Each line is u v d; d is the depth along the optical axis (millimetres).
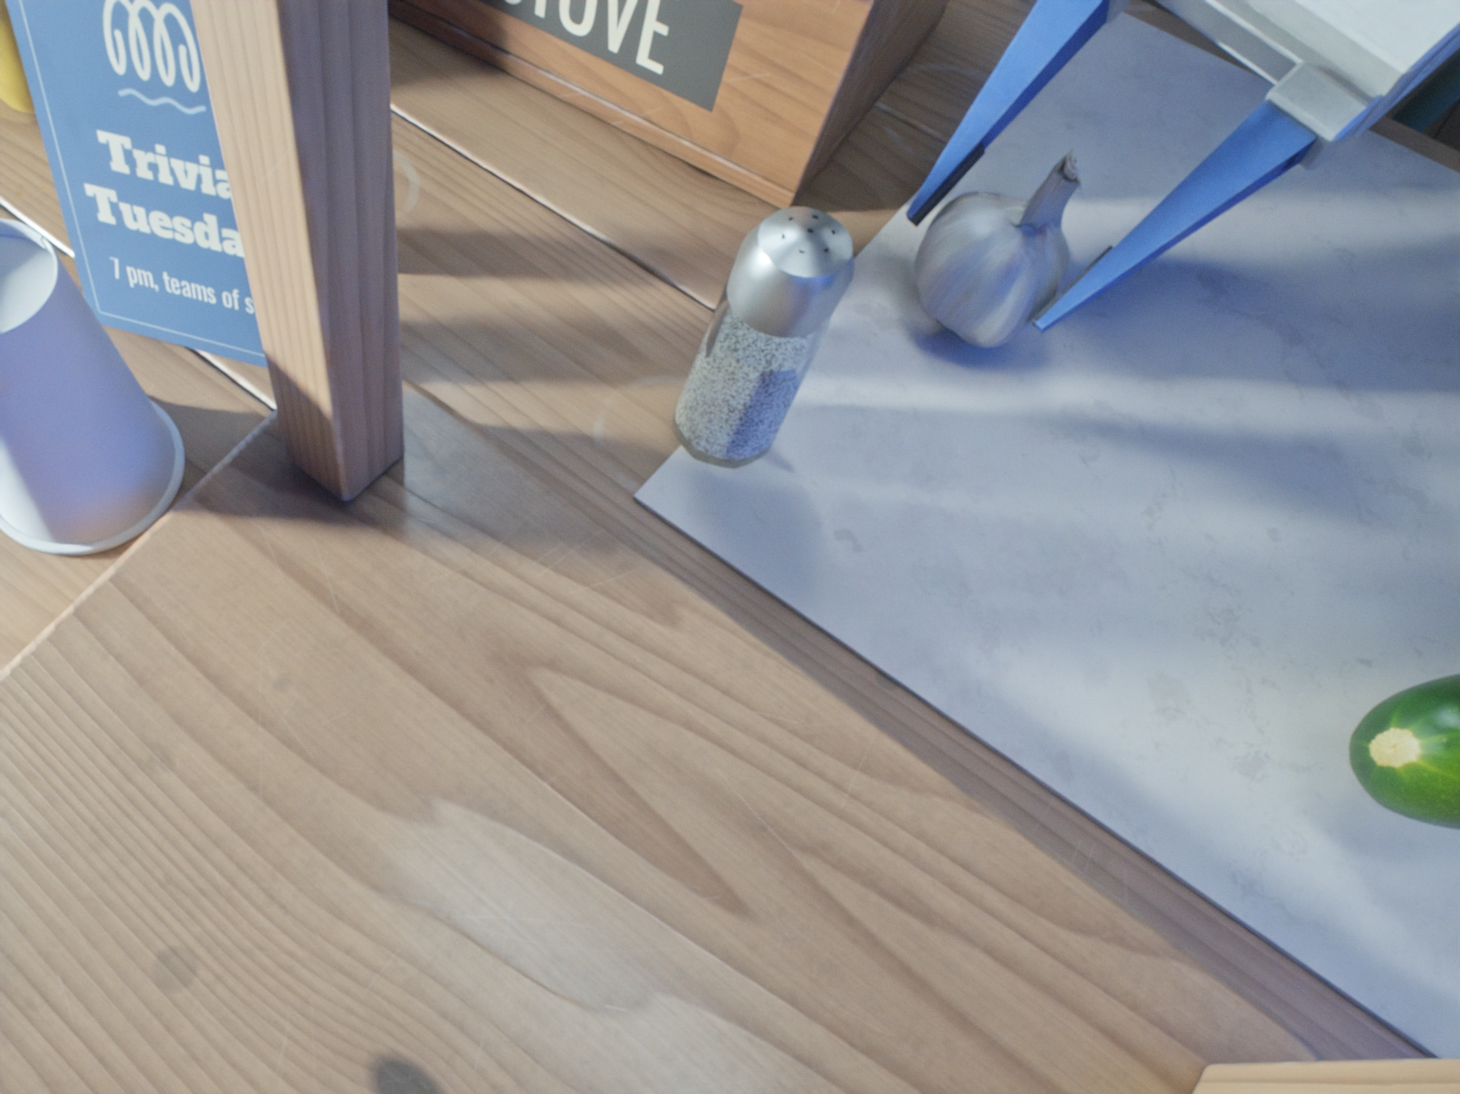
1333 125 294
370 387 285
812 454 364
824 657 335
